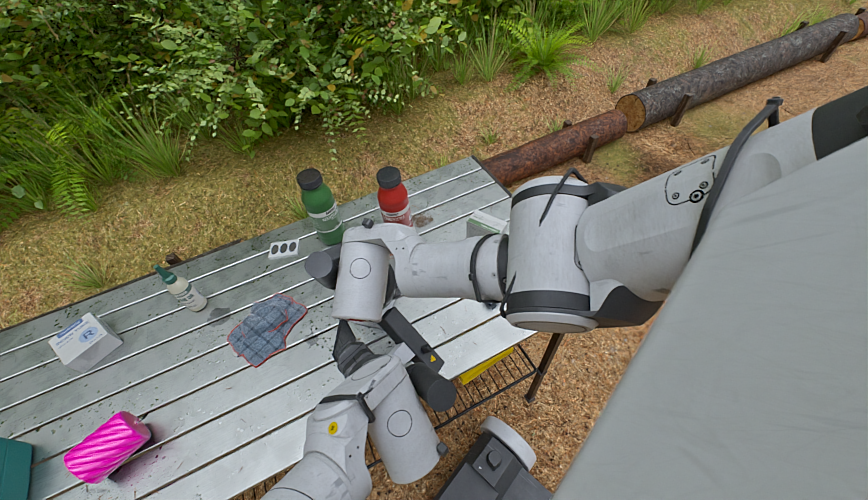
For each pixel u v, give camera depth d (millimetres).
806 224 75
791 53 2578
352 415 317
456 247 384
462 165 1102
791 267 68
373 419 331
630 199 253
